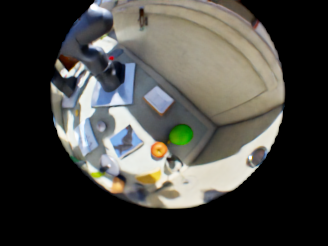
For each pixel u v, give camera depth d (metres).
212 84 0.247
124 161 0.233
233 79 0.173
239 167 0.075
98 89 0.356
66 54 0.077
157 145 0.252
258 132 0.100
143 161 0.253
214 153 0.219
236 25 0.071
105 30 0.134
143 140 0.301
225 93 0.224
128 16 0.267
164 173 0.233
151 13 0.193
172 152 0.291
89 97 0.336
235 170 0.077
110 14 0.106
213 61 0.192
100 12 0.073
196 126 0.361
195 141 0.324
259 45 0.056
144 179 0.186
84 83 0.368
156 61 0.406
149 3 0.142
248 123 0.170
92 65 0.195
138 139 0.280
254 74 0.110
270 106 0.085
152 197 0.120
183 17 0.138
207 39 0.159
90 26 0.082
